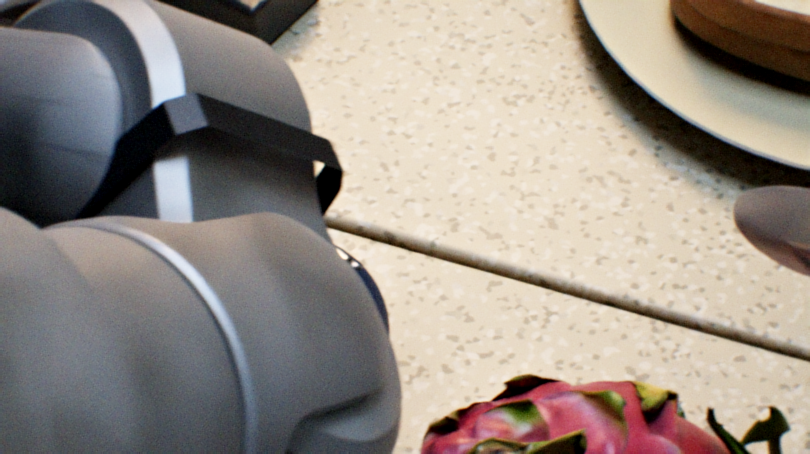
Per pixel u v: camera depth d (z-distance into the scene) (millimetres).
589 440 493
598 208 654
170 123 358
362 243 644
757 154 649
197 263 333
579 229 649
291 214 381
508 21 706
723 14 663
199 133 366
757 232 516
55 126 366
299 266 355
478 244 644
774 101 672
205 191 363
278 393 334
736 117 662
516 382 514
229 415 322
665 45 685
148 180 360
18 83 374
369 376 360
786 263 515
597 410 499
